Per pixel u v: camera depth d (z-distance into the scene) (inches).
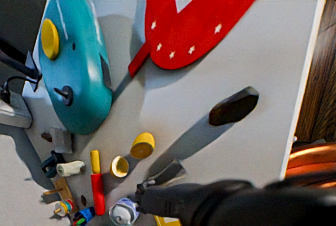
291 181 2.54
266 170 8.32
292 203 2.32
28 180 20.82
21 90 27.36
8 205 18.03
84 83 8.66
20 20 18.59
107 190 17.02
